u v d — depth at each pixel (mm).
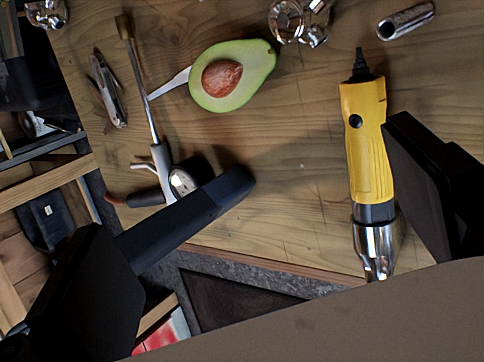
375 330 52
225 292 2399
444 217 88
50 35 735
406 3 365
